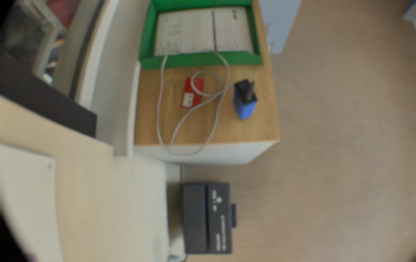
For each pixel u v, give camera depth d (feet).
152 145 1.807
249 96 1.417
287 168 4.467
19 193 0.534
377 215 4.044
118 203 1.575
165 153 2.342
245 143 1.844
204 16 2.146
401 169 4.339
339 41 5.410
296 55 5.237
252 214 4.208
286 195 4.306
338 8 5.825
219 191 2.985
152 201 2.453
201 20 2.129
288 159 4.520
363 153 4.510
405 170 4.322
